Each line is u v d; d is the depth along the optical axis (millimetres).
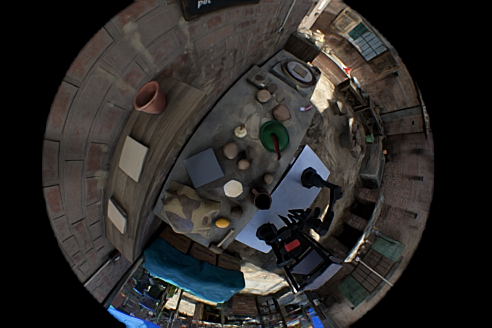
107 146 179
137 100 154
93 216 145
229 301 1512
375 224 1006
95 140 125
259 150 772
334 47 836
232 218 784
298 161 932
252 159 772
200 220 653
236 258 1455
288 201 944
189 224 635
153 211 733
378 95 839
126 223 223
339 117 1662
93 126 102
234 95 738
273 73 852
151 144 226
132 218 228
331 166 1684
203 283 750
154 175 237
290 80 809
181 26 106
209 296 760
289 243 367
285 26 399
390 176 1022
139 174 218
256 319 923
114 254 245
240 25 229
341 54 872
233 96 738
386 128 1180
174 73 261
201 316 1064
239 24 219
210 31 191
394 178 866
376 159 1313
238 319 932
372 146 1513
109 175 214
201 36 192
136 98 150
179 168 737
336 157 1687
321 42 626
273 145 712
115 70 75
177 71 265
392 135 1037
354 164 1758
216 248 726
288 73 804
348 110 1687
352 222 1417
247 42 396
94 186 154
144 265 723
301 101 780
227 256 1424
